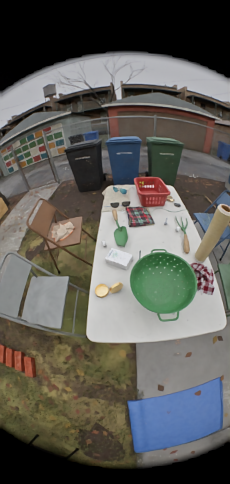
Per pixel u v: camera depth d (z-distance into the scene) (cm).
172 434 46.5
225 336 100.1
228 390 65.5
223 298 123.1
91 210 218.0
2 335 103.4
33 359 92.2
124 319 51.8
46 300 87.3
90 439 44.9
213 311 50.4
